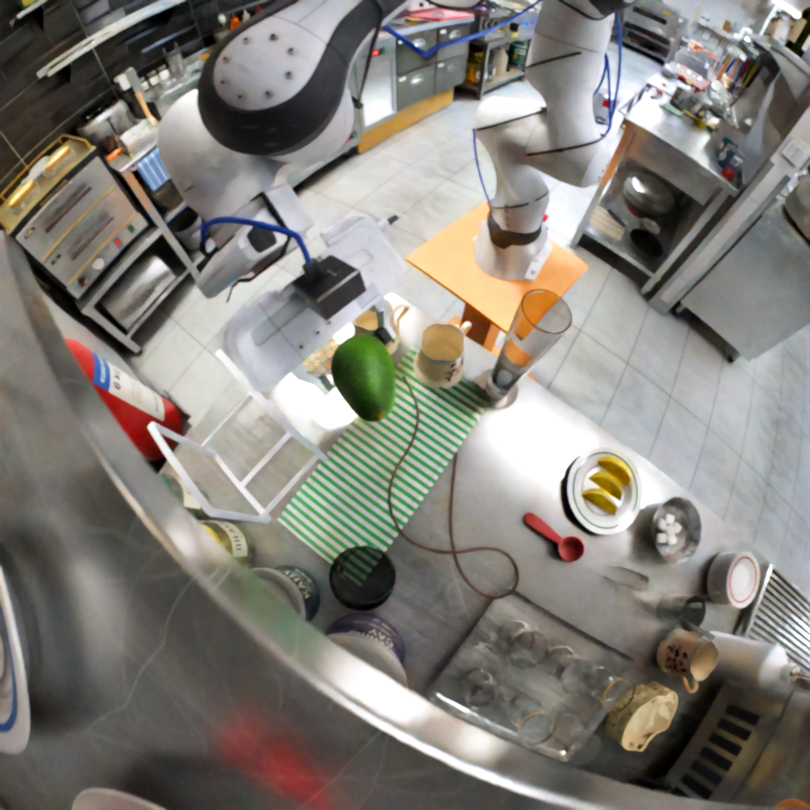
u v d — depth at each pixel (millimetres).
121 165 892
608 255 1862
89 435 84
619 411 1540
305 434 557
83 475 79
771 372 1681
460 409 575
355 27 128
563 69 321
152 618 69
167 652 66
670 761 371
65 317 1008
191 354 1562
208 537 99
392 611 477
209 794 52
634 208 1796
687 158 990
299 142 174
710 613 470
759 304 1241
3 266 112
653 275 1619
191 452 539
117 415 498
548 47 301
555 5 238
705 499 1412
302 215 270
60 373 93
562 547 511
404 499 528
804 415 1596
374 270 335
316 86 143
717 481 1442
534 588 493
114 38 638
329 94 152
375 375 342
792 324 1152
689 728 393
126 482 82
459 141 2193
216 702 63
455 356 588
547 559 507
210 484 524
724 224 1086
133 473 91
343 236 322
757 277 1153
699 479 1444
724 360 1676
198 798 51
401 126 2204
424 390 583
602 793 64
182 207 1278
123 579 71
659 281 1715
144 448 605
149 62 904
